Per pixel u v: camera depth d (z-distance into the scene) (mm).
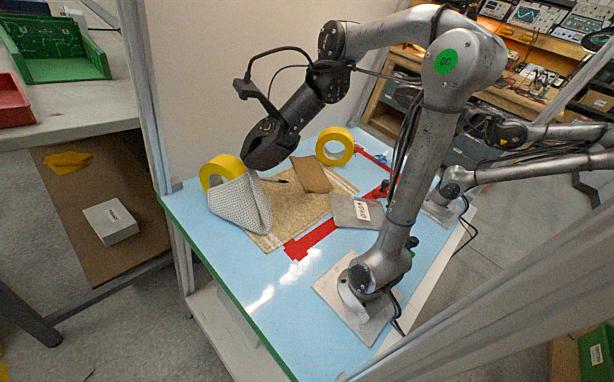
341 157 864
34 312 828
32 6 809
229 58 558
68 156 1391
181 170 651
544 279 124
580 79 659
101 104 642
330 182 817
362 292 447
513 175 675
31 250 1187
